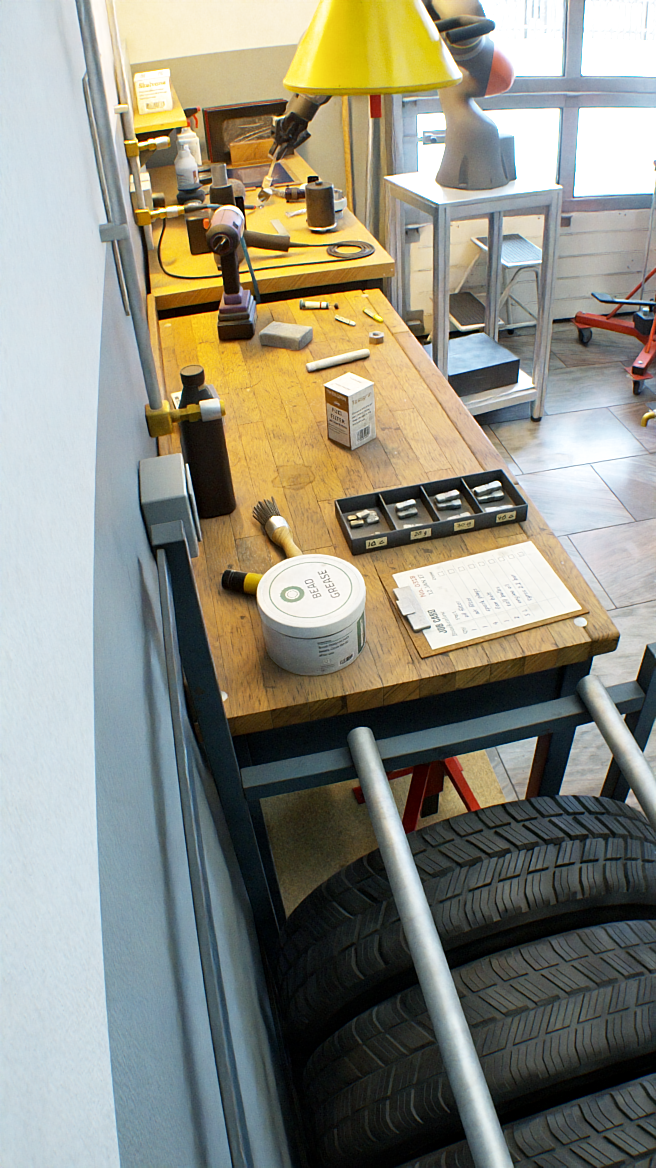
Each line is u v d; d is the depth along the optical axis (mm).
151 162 2896
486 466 1308
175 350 1712
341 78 1138
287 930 1104
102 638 449
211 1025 399
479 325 3147
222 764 916
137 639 608
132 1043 296
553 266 2609
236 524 1231
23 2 468
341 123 2947
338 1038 934
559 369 3321
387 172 3097
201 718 859
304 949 1038
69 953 246
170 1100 334
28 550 311
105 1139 223
